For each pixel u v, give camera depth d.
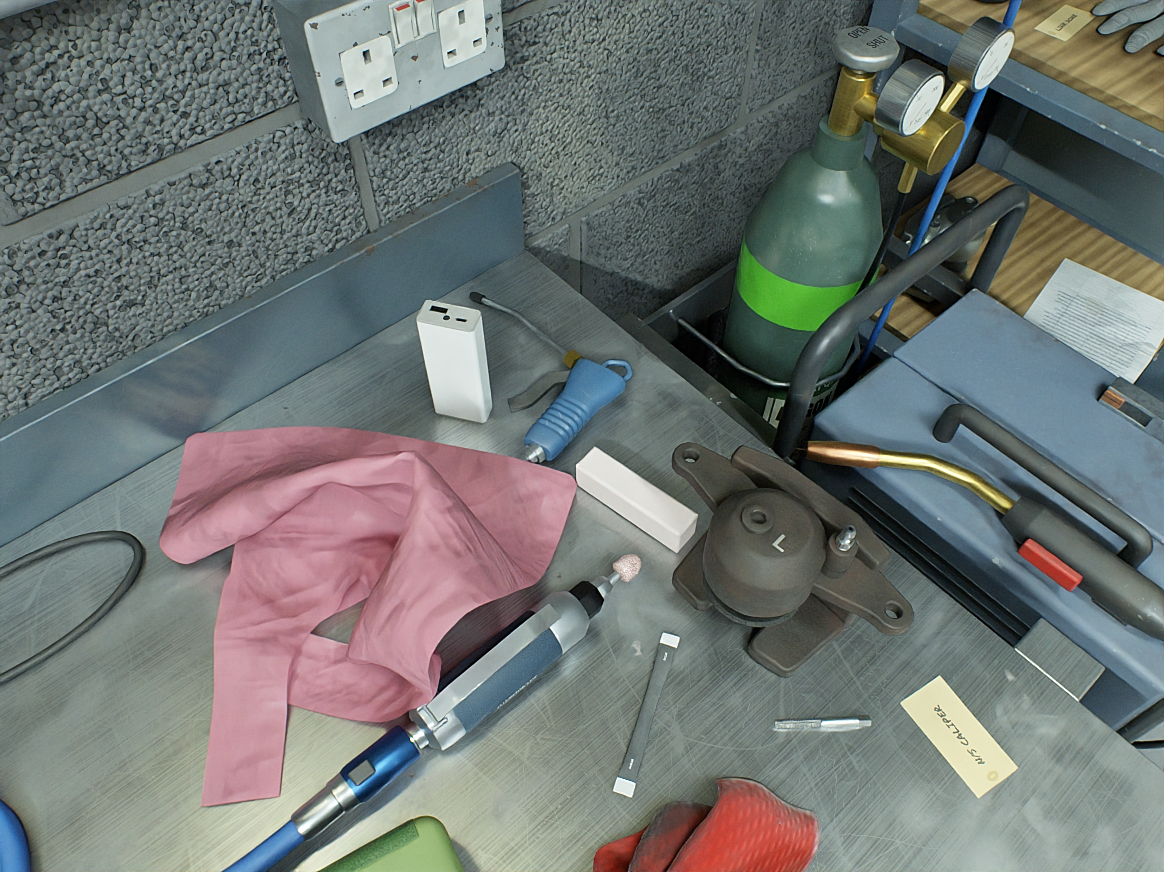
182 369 0.672
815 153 0.826
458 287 0.826
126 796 0.556
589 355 0.777
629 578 0.628
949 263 1.329
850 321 0.755
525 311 0.807
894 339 1.272
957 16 0.965
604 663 0.611
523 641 0.563
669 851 0.513
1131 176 1.384
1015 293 1.313
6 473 0.625
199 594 0.638
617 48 0.802
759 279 0.905
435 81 0.632
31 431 0.617
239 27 0.563
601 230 0.958
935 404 0.861
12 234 0.551
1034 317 1.284
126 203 0.585
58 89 0.515
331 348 0.764
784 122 1.074
